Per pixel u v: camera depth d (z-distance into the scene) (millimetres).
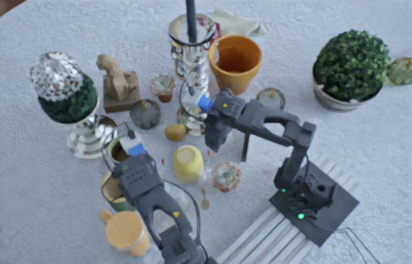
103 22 1158
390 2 1183
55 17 1174
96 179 873
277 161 889
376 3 1182
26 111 982
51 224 818
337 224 758
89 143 884
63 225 816
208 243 789
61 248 789
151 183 542
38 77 668
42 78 668
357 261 764
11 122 964
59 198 850
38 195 855
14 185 869
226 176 793
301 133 594
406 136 920
